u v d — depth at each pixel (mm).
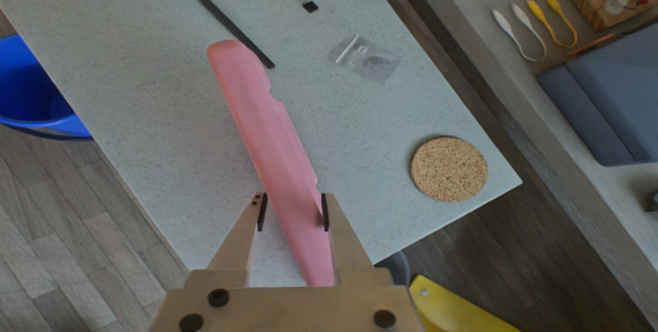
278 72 388
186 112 360
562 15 414
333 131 388
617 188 391
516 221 1200
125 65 356
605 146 372
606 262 503
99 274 923
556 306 1174
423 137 409
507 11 404
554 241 1217
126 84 353
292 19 402
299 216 163
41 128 956
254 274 345
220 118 366
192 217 343
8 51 760
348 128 393
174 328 87
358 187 383
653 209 388
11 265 887
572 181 408
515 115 419
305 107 387
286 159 167
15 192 917
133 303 927
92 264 923
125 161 340
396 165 396
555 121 391
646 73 352
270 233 355
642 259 392
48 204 927
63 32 350
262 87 175
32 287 888
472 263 1140
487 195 413
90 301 908
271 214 359
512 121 490
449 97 426
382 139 399
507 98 413
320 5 413
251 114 168
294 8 405
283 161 166
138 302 929
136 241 954
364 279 119
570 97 371
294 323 90
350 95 400
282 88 385
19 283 884
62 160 953
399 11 1254
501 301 1137
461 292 1115
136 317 922
